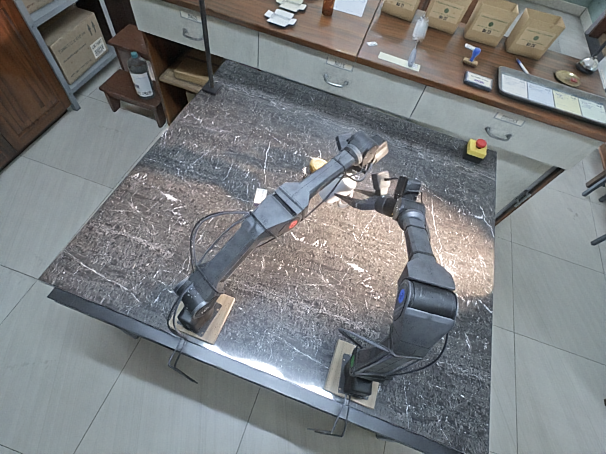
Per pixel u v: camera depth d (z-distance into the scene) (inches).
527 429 61.02
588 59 58.28
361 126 53.66
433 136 54.72
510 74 55.42
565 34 146.31
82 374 56.29
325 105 55.17
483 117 54.82
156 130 86.52
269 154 47.97
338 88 58.98
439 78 52.24
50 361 56.65
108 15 85.41
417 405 33.32
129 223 39.45
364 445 56.35
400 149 52.10
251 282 37.67
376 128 53.89
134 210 40.43
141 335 33.41
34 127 75.37
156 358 58.99
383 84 55.69
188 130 48.30
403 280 21.98
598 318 74.96
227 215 41.79
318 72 57.69
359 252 41.54
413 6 58.20
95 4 89.66
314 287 38.36
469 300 40.11
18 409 52.69
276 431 55.71
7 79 66.34
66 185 74.58
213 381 58.31
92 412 53.77
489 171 52.18
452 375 35.29
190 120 49.37
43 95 74.88
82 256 36.65
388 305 38.41
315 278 38.95
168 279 36.59
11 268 63.71
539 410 63.03
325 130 52.08
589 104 53.67
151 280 36.29
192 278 29.84
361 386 29.81
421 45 56.64
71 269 35.76
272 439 55.06
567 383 66.40
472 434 32.62
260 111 52.36
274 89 55.56
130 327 33.66
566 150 54.89
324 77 57.42
